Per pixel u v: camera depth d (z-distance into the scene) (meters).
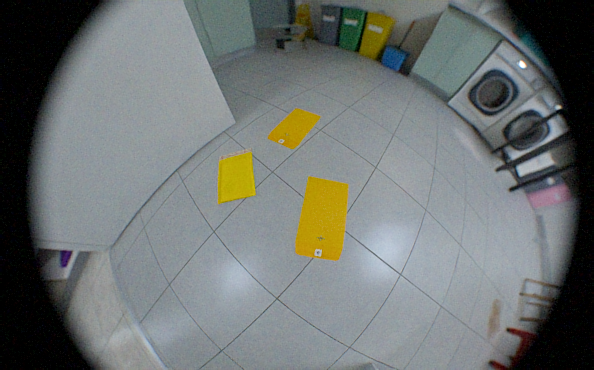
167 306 0.238
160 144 0.315
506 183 0.524
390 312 0.272
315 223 0.382
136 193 0.313
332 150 0.490
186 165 0.449
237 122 0.547
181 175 0.430
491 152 0.665
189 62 0.222
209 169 0.443
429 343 0.202
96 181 0.160
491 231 0.358
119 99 0.134
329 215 0.392
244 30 0.830
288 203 0.404
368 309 0.281
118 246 0.279
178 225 0.354
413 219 0.392
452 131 0.668
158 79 0.189
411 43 0.890
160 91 0.215
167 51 0.157
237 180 0.417
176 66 0.203
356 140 0.519
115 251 0.267
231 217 0.379
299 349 0.232
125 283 0.228
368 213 0.398
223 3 0.484
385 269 0.329
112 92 0.110
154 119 0.250
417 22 0.640
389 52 0.932
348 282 0.317
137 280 0.248
